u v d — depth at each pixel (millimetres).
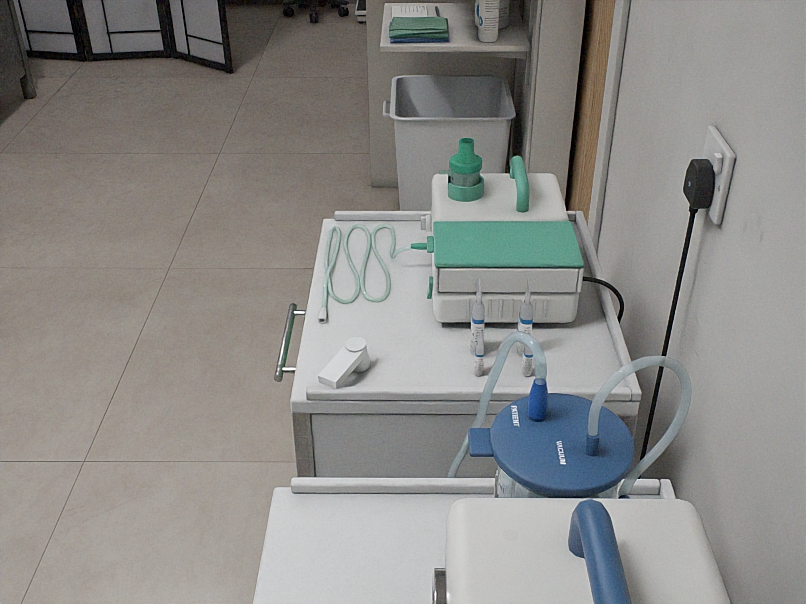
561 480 685
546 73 2597
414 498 942
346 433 1106
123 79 4413
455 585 611
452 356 1146
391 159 3357
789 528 838
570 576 611
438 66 3158
